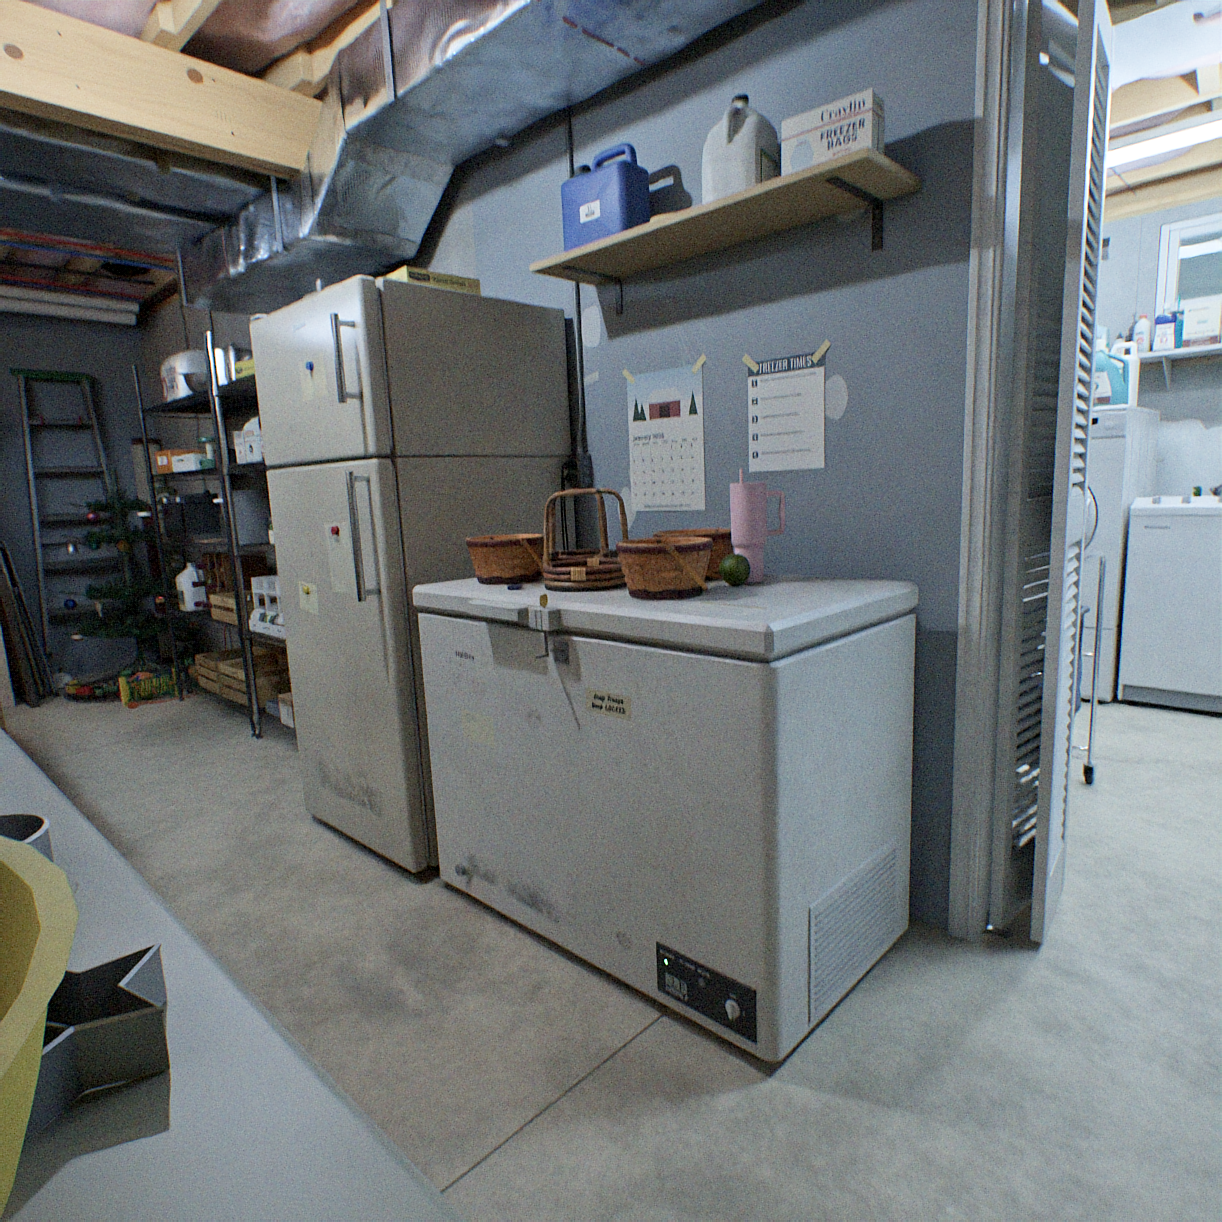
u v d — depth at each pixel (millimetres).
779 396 1964
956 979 1687
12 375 4752
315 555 2300
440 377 2102
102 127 2201
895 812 1708
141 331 5214
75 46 2079
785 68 1827
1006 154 1538
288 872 2301
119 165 2450
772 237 1914
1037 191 1568
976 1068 1434
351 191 2484
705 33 1958
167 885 2254
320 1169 234
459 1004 1676
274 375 2310
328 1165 235
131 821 2723
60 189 2668
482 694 1877
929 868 1876
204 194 2713
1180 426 3888
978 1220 1144
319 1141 244
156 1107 261
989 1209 1160
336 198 2478
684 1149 1287
